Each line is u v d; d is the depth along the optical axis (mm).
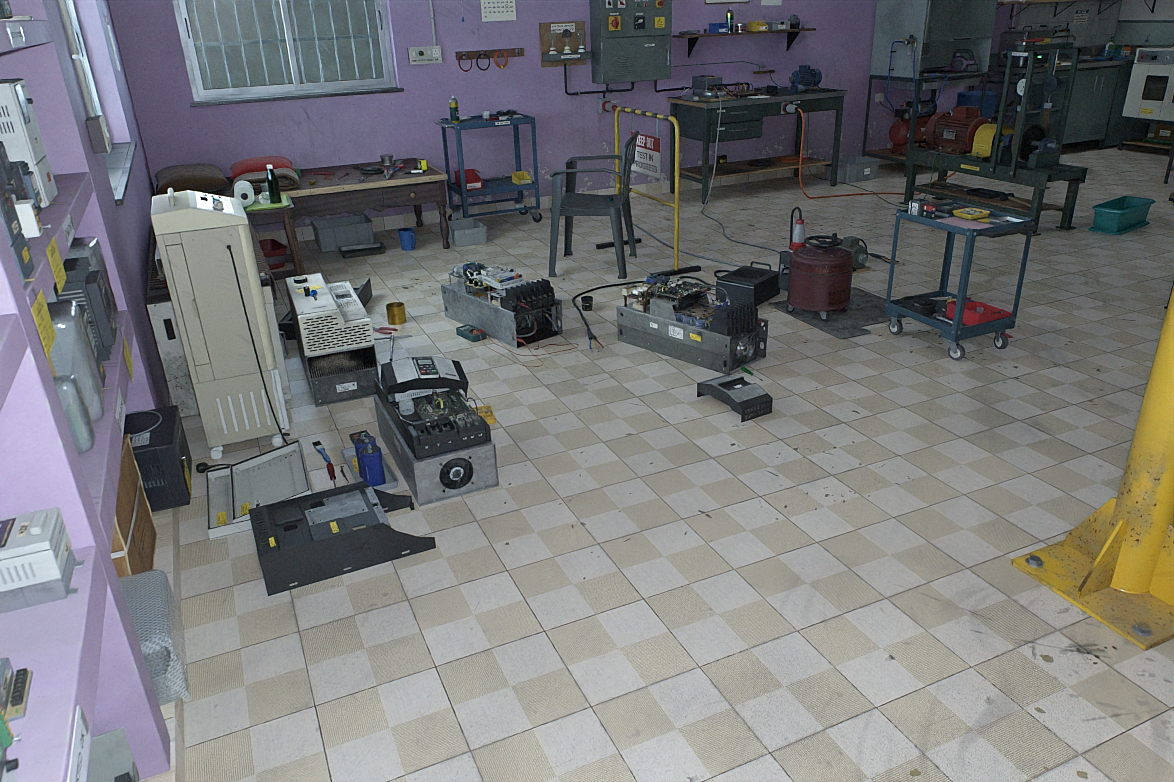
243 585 2548
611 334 4358
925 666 2146
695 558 2593
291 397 3767
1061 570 2450
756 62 7393
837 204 6852
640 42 6678
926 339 4148
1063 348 3986
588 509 2863
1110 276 4937
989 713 2000
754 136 6947
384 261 5768
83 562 1504
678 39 7017
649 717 2025
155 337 3441
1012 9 8321
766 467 3077
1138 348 3956
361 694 2125
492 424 3469
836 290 4321
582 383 3811
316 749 1971
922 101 7864
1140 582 2329
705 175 6911
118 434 2088
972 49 7785
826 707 2034
